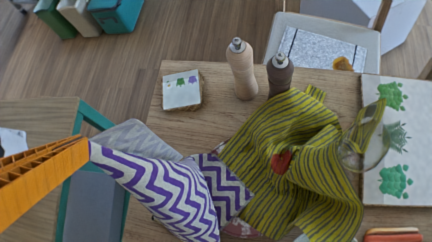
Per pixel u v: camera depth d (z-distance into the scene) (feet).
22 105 2.770
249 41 5.220
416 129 1.762
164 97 2.194
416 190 1.622
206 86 2.223
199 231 1.469
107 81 5.485
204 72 2.271
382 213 1.667
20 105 2.777
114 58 5.662
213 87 2.210
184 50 5.401
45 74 5.937
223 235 1.814
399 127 1.793
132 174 0.936
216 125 2.096
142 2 6.024
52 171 0.596
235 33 5.338
